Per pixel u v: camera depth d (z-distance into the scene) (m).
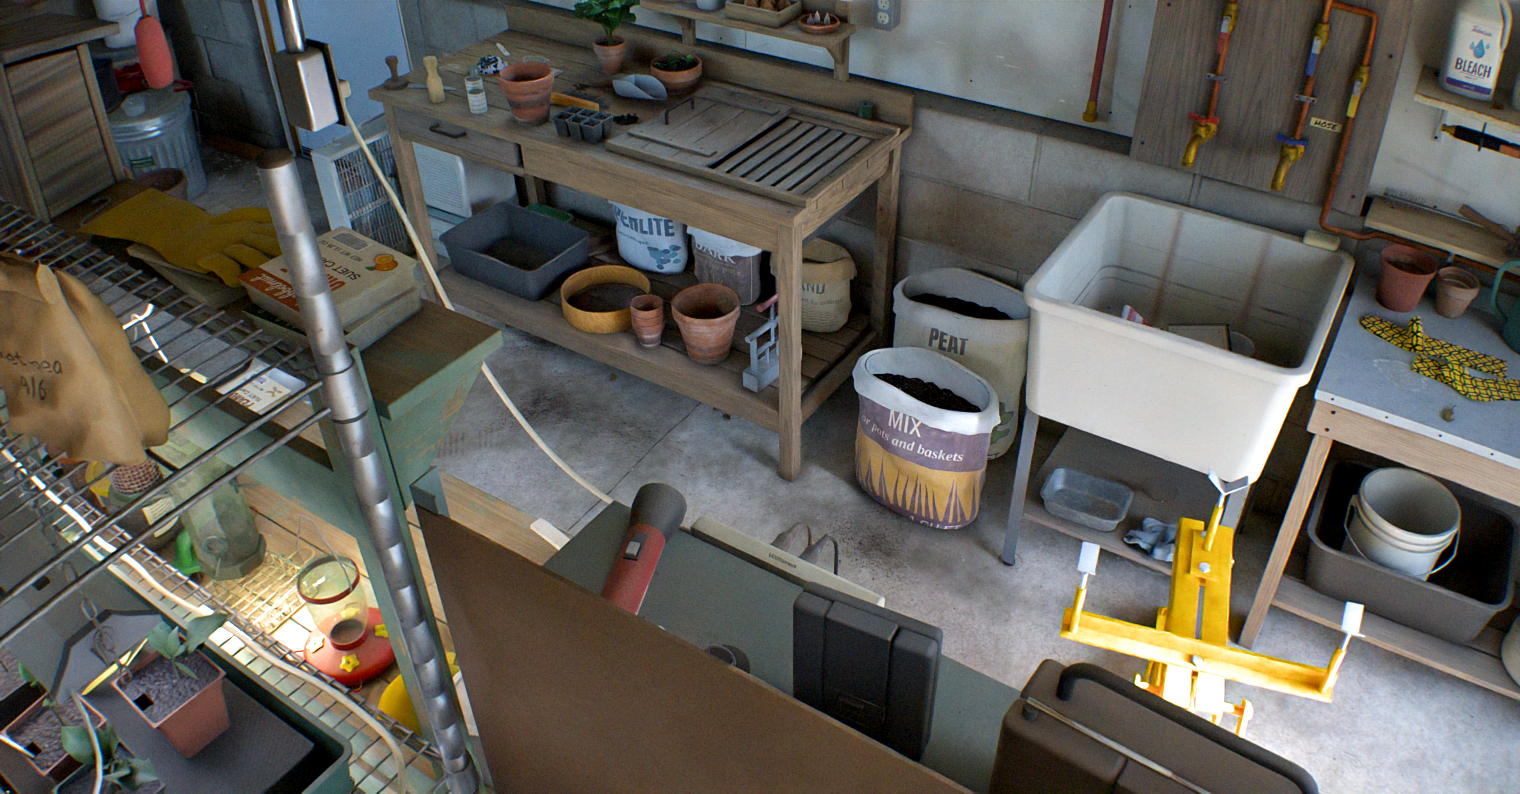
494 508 1.906
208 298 1.117
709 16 3.027
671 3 3.110
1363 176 2.430
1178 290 2.789
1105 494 2.829
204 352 3.749
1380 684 2.591
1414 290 2.384
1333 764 2.420
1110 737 0.826
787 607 1.131
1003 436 3.205
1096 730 0.832
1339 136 2.416
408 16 3.968
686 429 3.393
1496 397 2.176
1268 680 2.032
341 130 4.709
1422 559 2.448
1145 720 0.836
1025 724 0.836
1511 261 2.272
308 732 1.125
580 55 3.484
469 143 3.197
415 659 1.035
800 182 2.807
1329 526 2.763
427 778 1.391
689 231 3.449
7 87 1.184
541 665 1.010
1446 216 2.483
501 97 3.225
